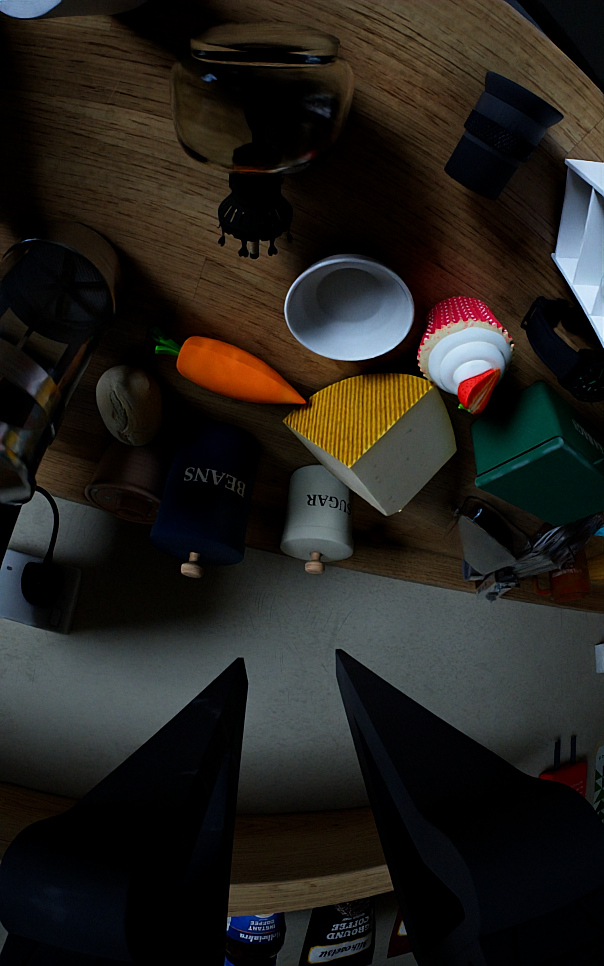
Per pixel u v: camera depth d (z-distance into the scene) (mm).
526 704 717
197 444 389
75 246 193
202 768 58
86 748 386
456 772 52
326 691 555
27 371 165
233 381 289
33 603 385
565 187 151
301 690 540
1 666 377
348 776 512
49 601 393
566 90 106
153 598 503
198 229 212
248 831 370
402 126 146
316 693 547
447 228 198
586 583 587
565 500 340
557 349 206
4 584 386
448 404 346
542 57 95
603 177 124
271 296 260
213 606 535
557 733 727
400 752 59
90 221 201
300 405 340
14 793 299
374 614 643
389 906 431
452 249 210
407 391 288
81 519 497
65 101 125
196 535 344
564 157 139
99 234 211
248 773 459
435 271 227
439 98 128
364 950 313
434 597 714
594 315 163
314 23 100
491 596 658
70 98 124
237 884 244
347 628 612
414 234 205
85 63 108
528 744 679
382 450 291
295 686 539
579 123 119
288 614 579
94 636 448
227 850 62
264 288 254
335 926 312
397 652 634
